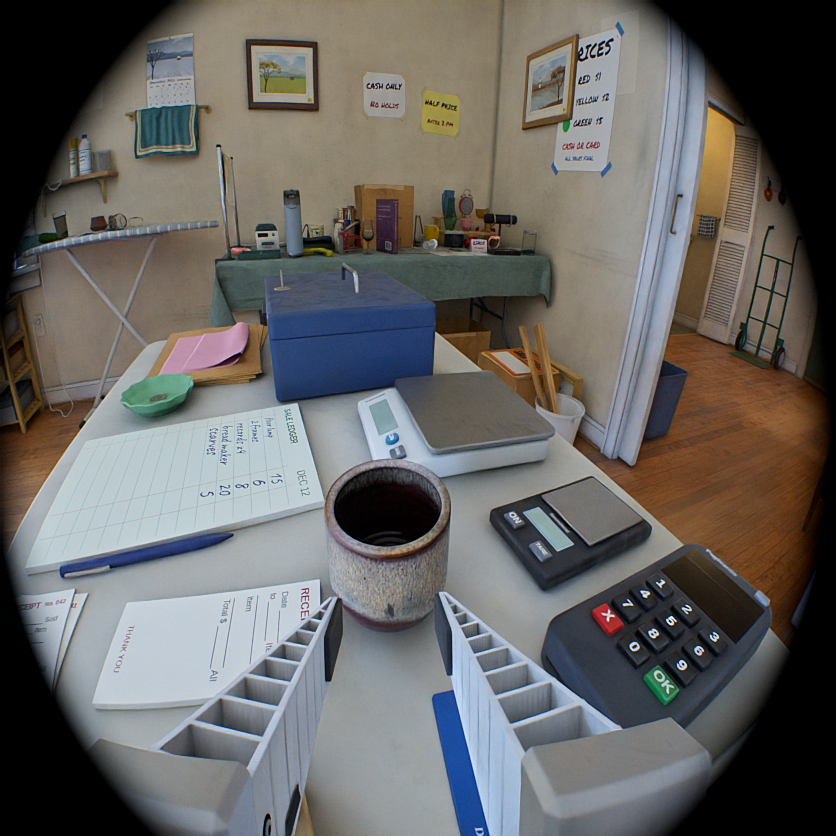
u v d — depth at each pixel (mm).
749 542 1389
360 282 650
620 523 304
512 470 395
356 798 166
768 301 3289
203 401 504
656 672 182
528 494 363
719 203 3766
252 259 1704
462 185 2601
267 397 519
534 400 1948
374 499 274
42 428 1940
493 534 317
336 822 157
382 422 427
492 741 68
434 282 1974
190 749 61
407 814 161
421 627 245
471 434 378
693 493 1664
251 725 69
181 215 2096
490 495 360
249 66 1911
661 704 172
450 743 187
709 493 1664
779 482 1734
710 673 182
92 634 219
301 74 2020
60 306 2005
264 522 319
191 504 322
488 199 2700
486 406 432
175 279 2210
